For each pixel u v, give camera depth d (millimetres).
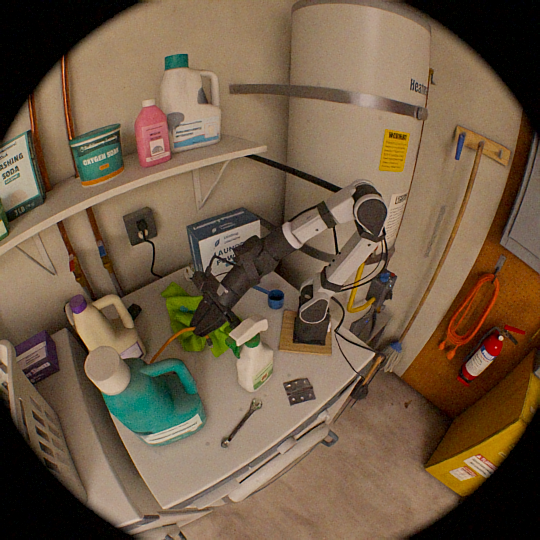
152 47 524
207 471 439
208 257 722
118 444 555
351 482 1079
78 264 716
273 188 1199
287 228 517
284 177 1206
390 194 766
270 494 1046
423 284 1223
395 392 1516
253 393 599
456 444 908
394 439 1260
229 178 1015
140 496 413
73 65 398
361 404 1472
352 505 962
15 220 409
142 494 433
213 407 564
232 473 460
